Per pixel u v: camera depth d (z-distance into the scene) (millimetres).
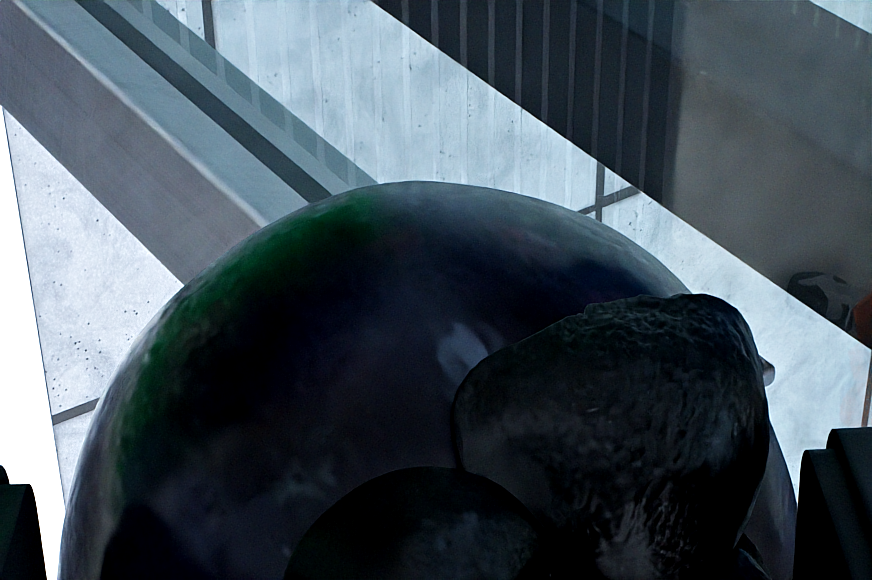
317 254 155
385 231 155
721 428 145
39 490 1799
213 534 148
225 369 151
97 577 156
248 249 162
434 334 148
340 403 146
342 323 149
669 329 147
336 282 152
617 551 146
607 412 143
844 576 138
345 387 147
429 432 145
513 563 140
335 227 157
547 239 157
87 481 160
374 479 143
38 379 1740
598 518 145
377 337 148
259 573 146
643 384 144
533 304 151
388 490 142
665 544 146
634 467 143
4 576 142
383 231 155
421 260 152
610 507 144
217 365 152
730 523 148
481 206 159
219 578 147
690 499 145
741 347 148
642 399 143
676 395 143
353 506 143
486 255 153
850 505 143
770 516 159
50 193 1660
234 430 148
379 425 145
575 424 143
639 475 143
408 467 145
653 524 145
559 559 146
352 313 149
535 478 144
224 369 151
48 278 1699
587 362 144
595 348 145
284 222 163
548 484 144
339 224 158
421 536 139
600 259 158
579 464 144
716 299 151
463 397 145
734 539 150
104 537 155
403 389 146
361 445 145
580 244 158
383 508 141
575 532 145
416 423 145
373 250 153
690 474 144
